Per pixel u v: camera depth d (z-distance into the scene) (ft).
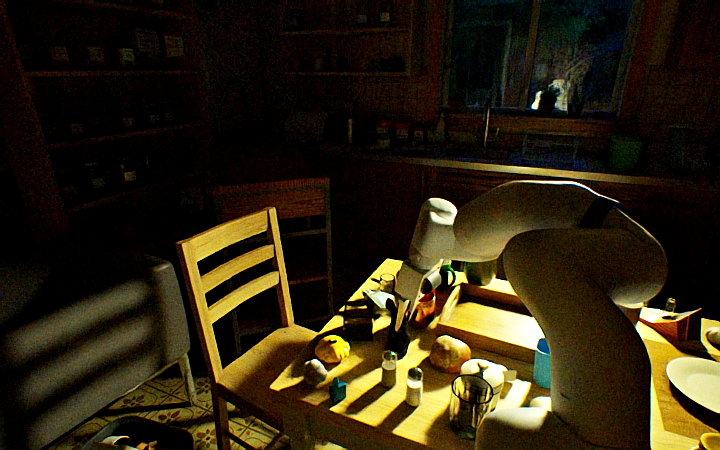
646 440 1.185
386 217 9.281
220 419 4.728
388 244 9.504
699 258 6.993
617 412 1.166
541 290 1.266
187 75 8.418
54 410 4.338
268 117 11.945
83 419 4.643
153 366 5.319
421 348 3.499
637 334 1.192
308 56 10.717
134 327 4.965
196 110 8.637
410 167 8.624
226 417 4.815
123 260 5.463
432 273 3.012
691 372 3.156
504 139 9.369
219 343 7.522
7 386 3.924
